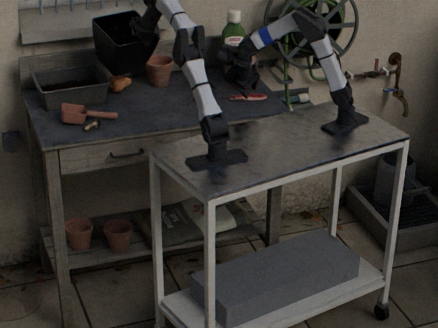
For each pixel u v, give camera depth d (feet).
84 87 10.363
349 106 10.616
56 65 10.797
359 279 11.822
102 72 10.758
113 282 12.264
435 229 13.884
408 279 13.238
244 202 12.924
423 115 14.557
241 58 10.474
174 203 12.343
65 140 9.796
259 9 12.105
